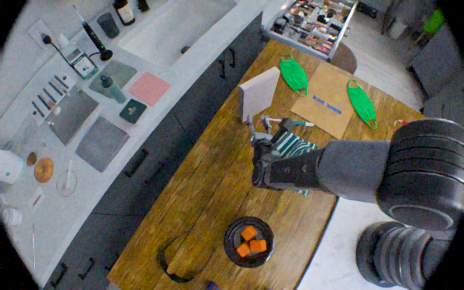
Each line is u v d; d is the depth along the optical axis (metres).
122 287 0.492
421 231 0.349
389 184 0.134
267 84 0.566
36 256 0.435
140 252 0.536
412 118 0.685
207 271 0.515
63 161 0.559
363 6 2.252
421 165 0.115
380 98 0.724
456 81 1.117
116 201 0.664
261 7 0.834
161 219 0.576
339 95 0.727
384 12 2.228
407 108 0.704
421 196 0.105
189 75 0.671
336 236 0.524
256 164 0.404
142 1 0.790
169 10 0.913
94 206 0.533
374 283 0.423
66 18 0.615
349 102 0.714
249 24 0.872
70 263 0.549
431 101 1.418
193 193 0.605
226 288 0.495
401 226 0.478
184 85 0.656
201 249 0.540
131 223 0.855
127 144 0.576
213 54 0.710
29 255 0.433
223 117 0.707
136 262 0.524
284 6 1.088
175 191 0.609
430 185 0.103
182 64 0.692
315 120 0.687
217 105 1.063
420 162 0.117
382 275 0.396
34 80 0.614
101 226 0.644
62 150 0.574
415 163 0.120
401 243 0.362
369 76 1.781
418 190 0.108
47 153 0.571
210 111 1.022
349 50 1.329
